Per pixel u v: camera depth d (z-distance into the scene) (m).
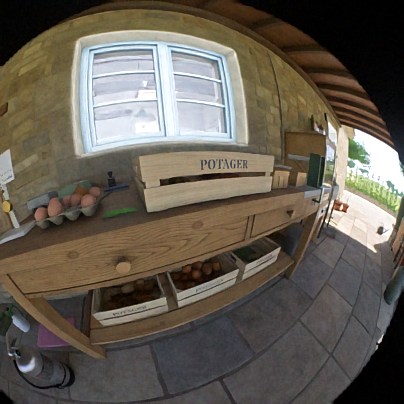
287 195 0.377
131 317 0.661
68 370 0.420
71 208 0.320
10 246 0.219
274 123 0.916
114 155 0.710
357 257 0.837
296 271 1.050
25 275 0.245
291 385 0.266
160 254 0.357
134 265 0.346
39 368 0.242
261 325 0.719
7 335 0.221
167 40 0.420
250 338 0.660
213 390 0.412
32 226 0.309
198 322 0.839
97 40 0.264
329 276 0.847
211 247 0.408
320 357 0.314
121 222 0.272
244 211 0.333
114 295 0.786
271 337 0.618
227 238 0.416
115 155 0.712
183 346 0.694
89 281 0.323
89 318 0.690
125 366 0.568
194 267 0.910
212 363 0.569
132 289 0.783
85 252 0.243
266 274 0.865
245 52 0.484
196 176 0.581
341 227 1.514
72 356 0.556
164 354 0.652
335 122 1.253
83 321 0.833
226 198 0.346
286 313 0.732
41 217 0.263
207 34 0.361
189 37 0.382
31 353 0.267
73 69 0.338
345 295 0.580
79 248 0.236
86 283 0.322
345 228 1.458
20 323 0.553
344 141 1.789
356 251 0.925
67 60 0.271
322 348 0.361
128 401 0.358
